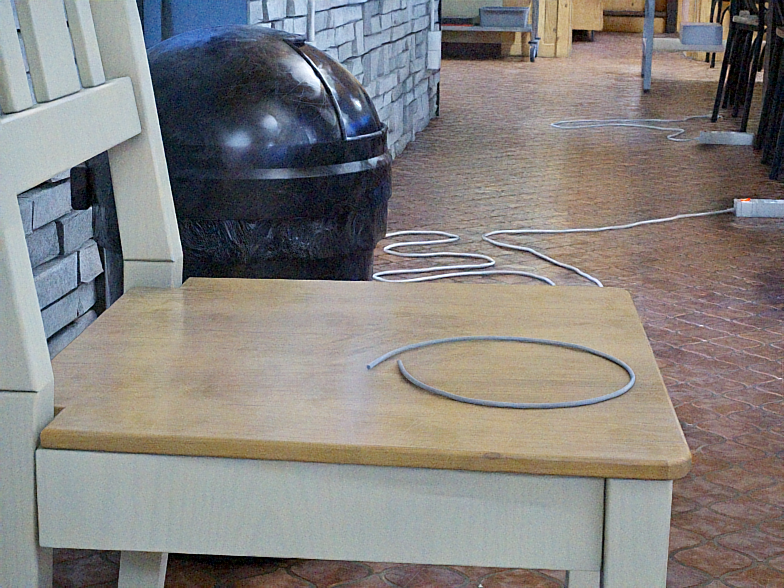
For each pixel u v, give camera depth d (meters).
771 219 4.057
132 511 0.824
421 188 4.487
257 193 1.588
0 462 0.827
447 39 10.190
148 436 0.811
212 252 1.613
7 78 0.869
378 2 4.637
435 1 6.135
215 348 0.986
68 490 0.824
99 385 0.899
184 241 1.617
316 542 0.820
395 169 4.863
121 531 0.827
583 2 11.771
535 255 3.527
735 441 2.210
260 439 0.806
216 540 0.824
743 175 4.852
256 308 1.096
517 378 0.928
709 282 3.269
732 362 2.633
